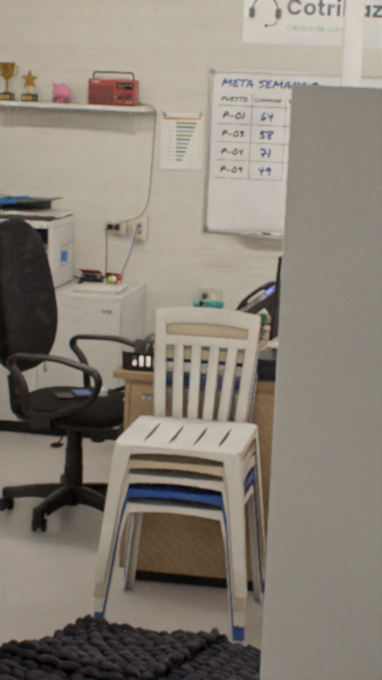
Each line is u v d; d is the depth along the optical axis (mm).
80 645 4165
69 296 7084
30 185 7636
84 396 5838
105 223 7558
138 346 5379
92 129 7532
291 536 1445
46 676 4021
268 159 7389
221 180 7448
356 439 1417
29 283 5925
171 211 7530
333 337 1405
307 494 1435
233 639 4595
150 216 7553
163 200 7528
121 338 6044
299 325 1410
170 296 7603
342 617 1448
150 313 7636
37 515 5691
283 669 1469
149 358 5312
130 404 5135
